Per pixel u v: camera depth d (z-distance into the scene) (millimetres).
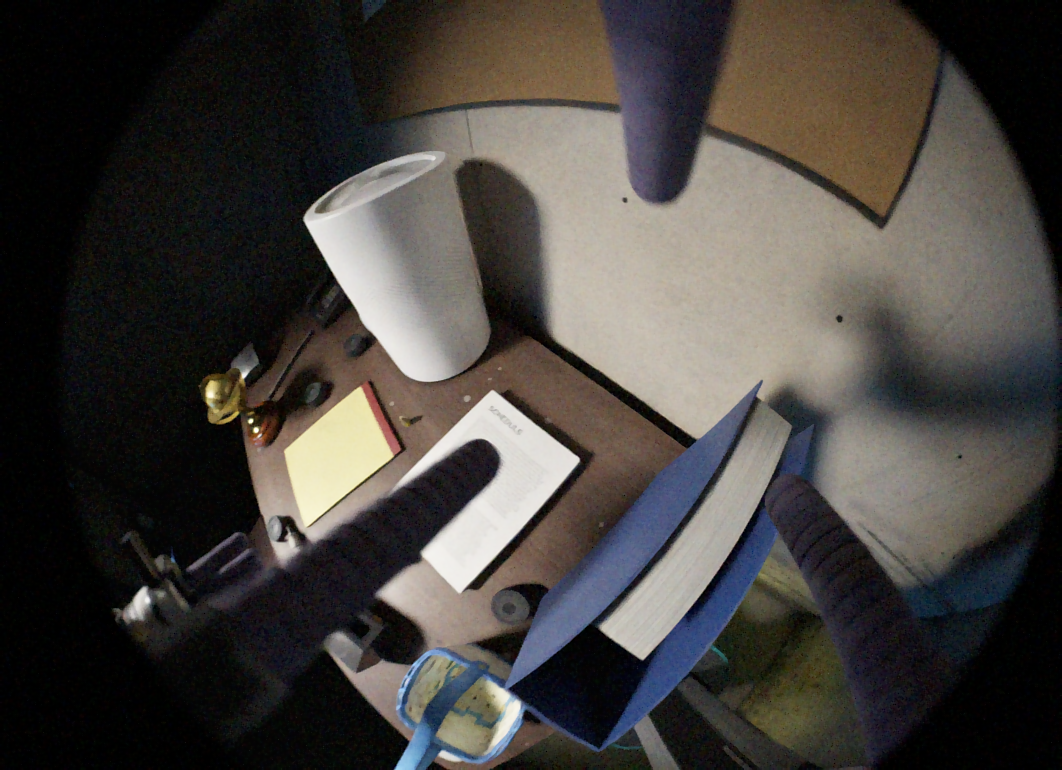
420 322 431
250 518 908
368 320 418
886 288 144
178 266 592
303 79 550
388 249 312
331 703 421
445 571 359
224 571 91
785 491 63
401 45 232
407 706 177
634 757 410
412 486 60
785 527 55
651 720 383
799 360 274
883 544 253
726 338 344
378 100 388
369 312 393
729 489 168
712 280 305
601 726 88
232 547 105
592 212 358
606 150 273
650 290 387
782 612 738
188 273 690
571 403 548
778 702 367
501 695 252
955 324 85
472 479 75
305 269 1542
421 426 521
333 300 688
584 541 411
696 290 332
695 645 112
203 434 1130
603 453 493
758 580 795
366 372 593
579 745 480
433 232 346
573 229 405
